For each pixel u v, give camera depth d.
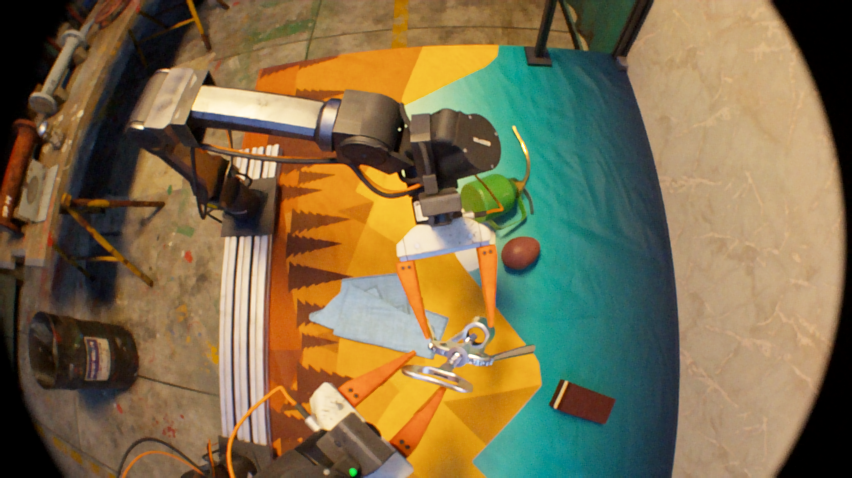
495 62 0.838
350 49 1.864
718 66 0.444
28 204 0.874
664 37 0.594
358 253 0.747
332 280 0.738
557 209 0.737
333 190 0.785
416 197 0.402
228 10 2.104
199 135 0.376
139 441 0.394
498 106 0.805
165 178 1.775
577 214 0.731
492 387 0.664
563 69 0.821
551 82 0.813
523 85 0.815
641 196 0.729
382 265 0.737
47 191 0.950
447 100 0.818
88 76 1.101
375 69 0.857
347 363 0.696
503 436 0.638
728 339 0.476
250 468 0.595
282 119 0.345
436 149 0.346
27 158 0.913
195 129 0.376
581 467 0.605
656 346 0.650
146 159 1.830
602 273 0.698
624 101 0.789
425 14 1.894
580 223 0.726
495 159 0.362
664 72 0.632
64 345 1.026
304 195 0.788
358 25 1.911
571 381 0.653
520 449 0.628
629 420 0.618
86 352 1.157
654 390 0.627
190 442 1.413
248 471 0.583
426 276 0.726
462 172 0.361
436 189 0.343
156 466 1.381
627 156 0.754
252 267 0.745
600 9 1.463
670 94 0.628
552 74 0.819
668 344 0.647
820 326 0.256
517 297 0.702
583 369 0.656
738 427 0.399
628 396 0.631
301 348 0.709
